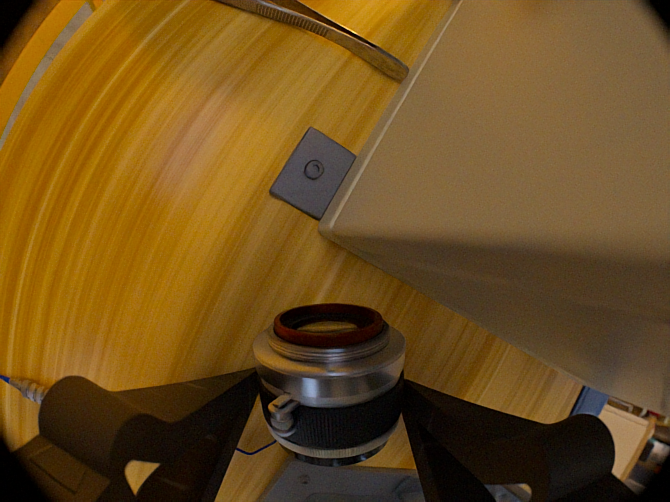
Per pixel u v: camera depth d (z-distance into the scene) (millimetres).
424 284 99
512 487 161
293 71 108
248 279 108
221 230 103
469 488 54
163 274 96
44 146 71
